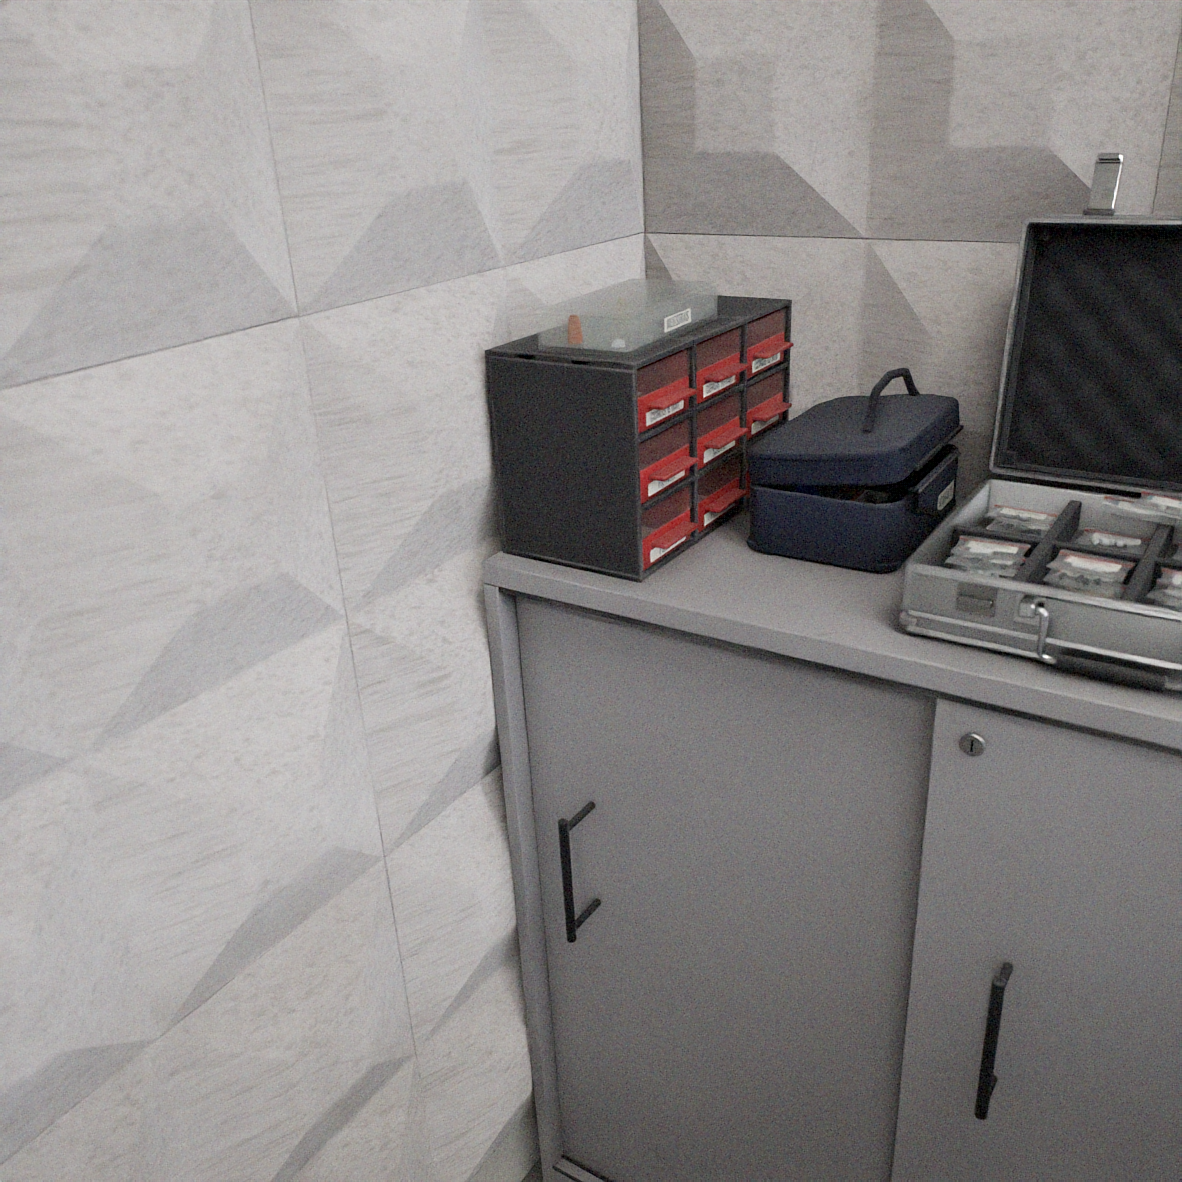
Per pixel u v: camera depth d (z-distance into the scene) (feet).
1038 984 2.786
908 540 3.101
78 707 2.382
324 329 2.749
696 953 3.529
